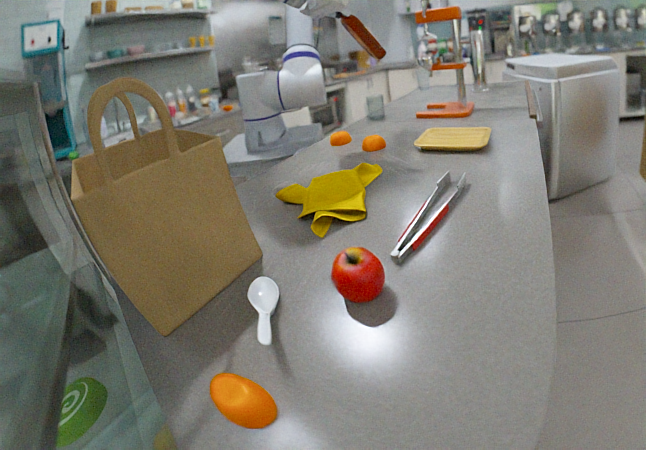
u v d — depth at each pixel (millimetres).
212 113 1415
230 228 264
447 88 1593
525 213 393
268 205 450
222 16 1965
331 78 2524
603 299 797
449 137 776
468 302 237
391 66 3610
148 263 110
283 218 411
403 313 226
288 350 147
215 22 1893
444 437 55
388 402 103
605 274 944
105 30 822
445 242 350
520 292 240
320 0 676
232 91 1902
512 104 1077
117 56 885
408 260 317
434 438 54
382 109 1229
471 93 1381
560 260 1136
